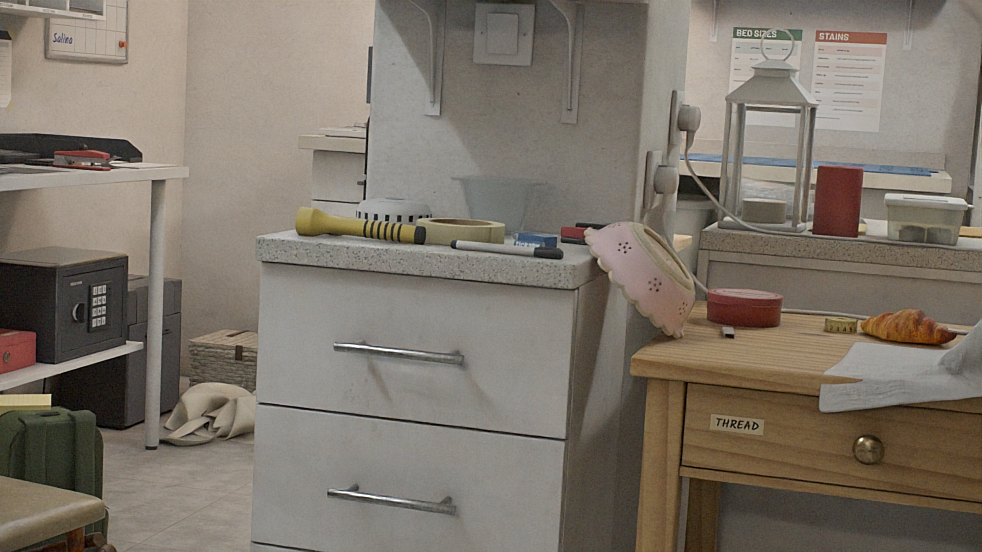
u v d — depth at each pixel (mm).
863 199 3752
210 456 3966
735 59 4394
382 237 1741
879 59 4277
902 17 4249
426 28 2018
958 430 1549
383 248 1684
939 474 1559
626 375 2017
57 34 4136
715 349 1696
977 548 2131
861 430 1578
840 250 2135
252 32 4834
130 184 4626
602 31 1949
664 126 2148
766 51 4366
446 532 1714
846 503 2178
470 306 1677
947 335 1798
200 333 5005
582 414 1738
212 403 4259
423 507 1672
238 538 3260
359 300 1715
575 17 1948
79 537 2167
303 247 1712
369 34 4719
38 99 4093
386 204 1935
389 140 2051
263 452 1771
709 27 4409
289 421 1757
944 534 2142
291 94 4818
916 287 2117
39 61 4081
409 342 1703
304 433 1753
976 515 2127
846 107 4317
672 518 1646
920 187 3631
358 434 1733
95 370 4202
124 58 4502
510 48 1974
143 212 4722
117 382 4186
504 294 1664
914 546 2157
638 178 1971
